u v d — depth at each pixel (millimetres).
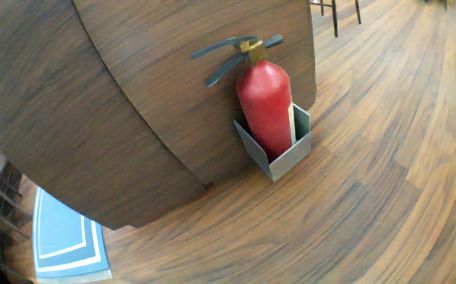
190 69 347
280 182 546
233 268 355
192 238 451
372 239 302
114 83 282
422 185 335
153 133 367
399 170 417
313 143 622
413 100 584
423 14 1160
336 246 332
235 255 388
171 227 489
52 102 217
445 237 152
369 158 499
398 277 162
